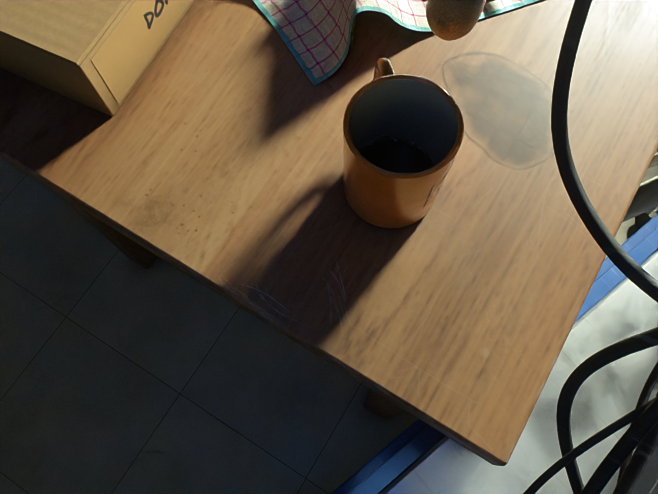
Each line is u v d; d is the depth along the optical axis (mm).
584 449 252
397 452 885
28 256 1235
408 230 443
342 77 493
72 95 477
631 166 460
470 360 408
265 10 517
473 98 484
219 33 510
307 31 508
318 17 508
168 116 481
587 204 232
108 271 1221
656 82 488
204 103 485
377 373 405
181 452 1094
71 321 1185
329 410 1118
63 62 422
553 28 508
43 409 1124
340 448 1094
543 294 424
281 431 1105
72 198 457
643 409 237
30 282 1215
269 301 424
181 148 470
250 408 1121
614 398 467
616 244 226
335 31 495
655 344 221
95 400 1129
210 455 1092
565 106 233
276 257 436
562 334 414
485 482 446
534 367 406
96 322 1183
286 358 1154
